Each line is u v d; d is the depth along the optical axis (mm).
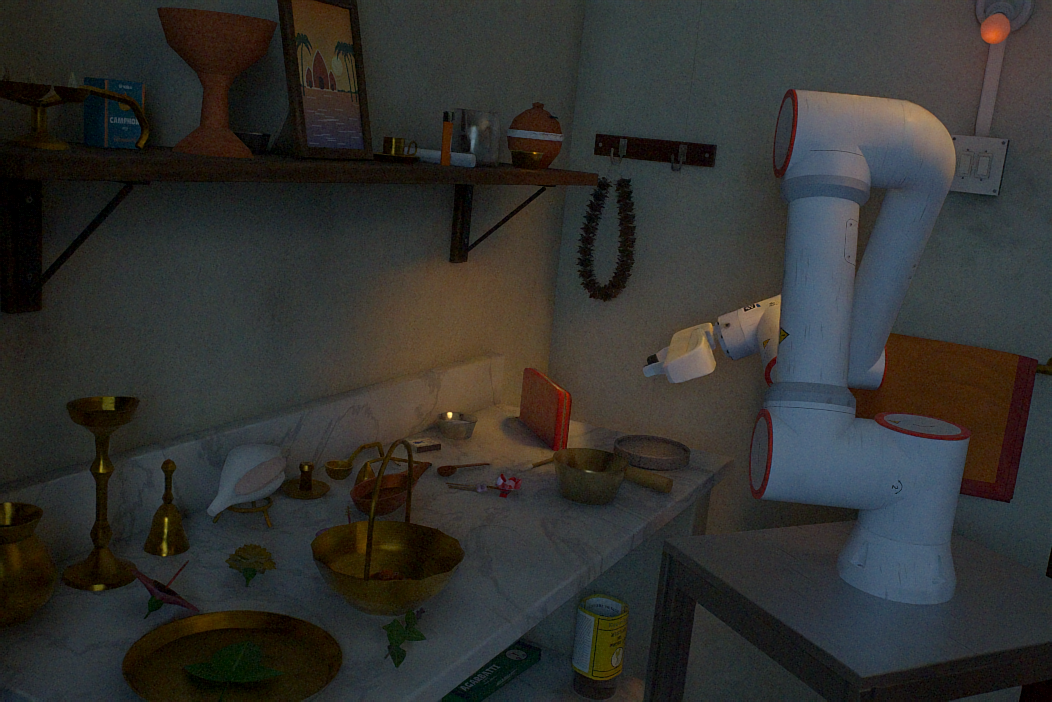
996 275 1874
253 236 1425
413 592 1107
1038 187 1824
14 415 1146
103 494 1150
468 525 1430
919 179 1370
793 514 2110
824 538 1504
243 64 1156
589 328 2263
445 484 1585
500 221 1836
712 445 2170
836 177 1330
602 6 2149
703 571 1358
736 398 2132
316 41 1311
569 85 2168
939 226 1907
